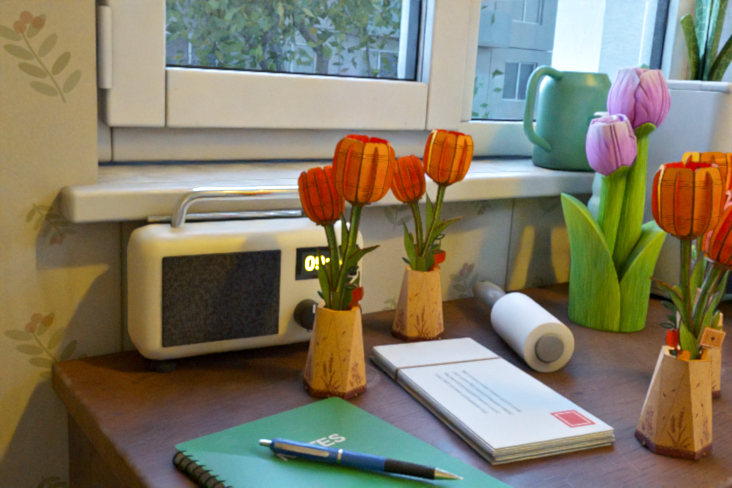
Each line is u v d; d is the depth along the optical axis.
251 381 0.687
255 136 0.930
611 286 0.879
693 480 0.557
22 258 0.687
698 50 1.261
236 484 0.492
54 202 0.693
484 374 0.701
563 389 0.712
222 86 0.869
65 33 0.669
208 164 0.904
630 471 0.565
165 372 0.695
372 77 1.019
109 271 0.736
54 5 0.660
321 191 0.647
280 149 0.954
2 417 0.706
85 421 0.622
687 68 1.410
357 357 0.664
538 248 1.088
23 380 0.710
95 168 0.708
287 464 0.521
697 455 0.588
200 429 0.590
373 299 0.932
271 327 0.724
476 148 1.145
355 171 0.609
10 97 0.655
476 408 0.626
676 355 0.601
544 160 1.077
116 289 0.743
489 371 0.709
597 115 0.953
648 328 0.913
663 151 1.023
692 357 0.590
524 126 1.032
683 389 0.583
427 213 0.810
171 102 0.839
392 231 0.928
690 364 0.581
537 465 0.565
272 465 0.519
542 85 1.081
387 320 0.884
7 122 0.657
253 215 0.754
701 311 0.589
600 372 0.760
